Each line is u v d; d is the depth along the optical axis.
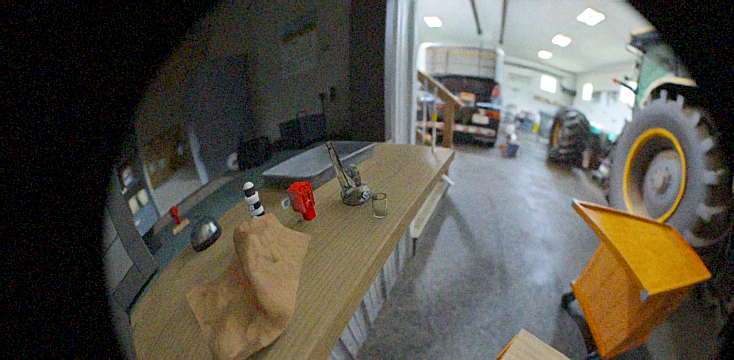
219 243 0.278
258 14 0.463
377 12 0.427
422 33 7.819
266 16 0.496
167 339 0.113
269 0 0.390
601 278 0.945
